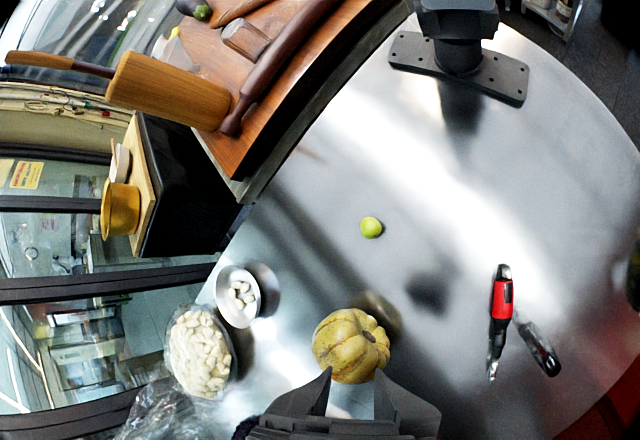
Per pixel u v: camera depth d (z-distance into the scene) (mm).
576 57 405
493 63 186
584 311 140
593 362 114
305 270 350
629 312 84
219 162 448
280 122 399
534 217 188
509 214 206
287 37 310
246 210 1579
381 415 109
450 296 243
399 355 273
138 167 553
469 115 223
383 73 279
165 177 513
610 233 119
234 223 1646
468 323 229
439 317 249
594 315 128
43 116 672
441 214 250
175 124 781
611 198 116
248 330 419
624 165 93
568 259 160
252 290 400
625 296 94
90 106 1044
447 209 246
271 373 392
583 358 127
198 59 548
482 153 220
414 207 267
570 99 136
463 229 236
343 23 296
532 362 175
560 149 160
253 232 406
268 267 388
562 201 165
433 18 122
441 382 240
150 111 331
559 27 362
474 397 213
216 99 402
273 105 372
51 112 703
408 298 271
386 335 284
